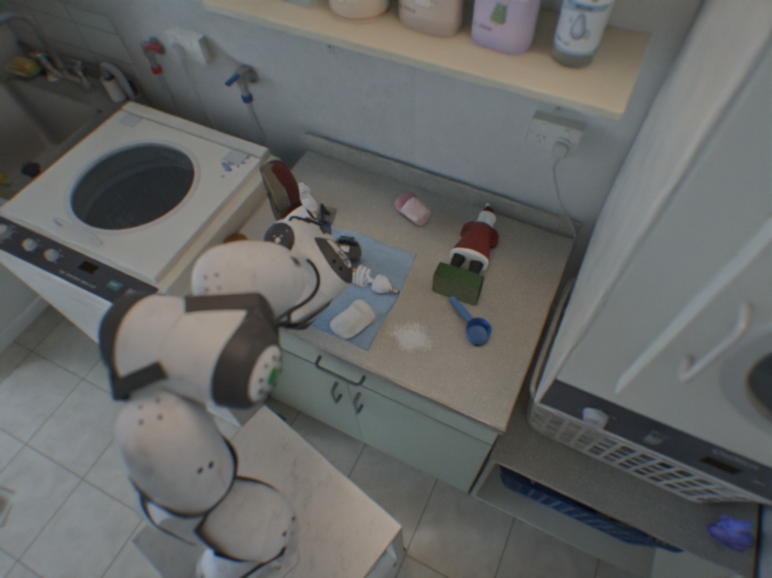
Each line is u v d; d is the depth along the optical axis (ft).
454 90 3.732
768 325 1.579
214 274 1.947
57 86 5.606
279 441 3.786
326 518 3.486
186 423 1.817
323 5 3.065
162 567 3.339
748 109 1.213
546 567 5.505
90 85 5.496
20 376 6.873
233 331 1.798
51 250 4.137
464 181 4.436
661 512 4.113
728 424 2.116
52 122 6.064
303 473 3.655
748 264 1.433
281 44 4.137
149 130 4.909
